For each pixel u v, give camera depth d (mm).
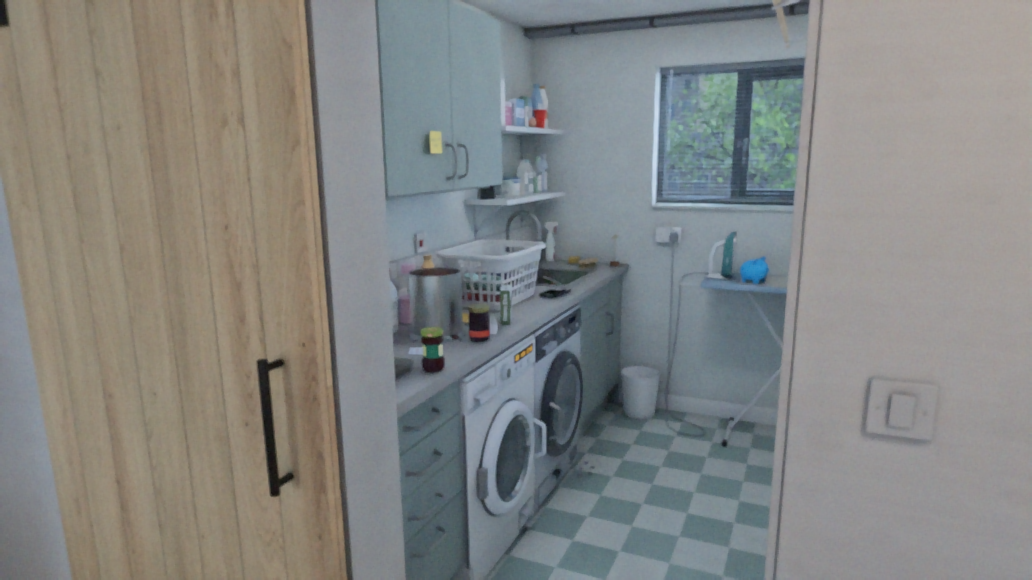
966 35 843
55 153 1546
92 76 1441
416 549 2016
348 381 1429
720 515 2893
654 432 3762
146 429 1613
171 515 1639
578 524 2837
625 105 3834
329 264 1347
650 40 3705
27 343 1859
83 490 1780
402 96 2212
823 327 983
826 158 937
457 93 2547
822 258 965
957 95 860
